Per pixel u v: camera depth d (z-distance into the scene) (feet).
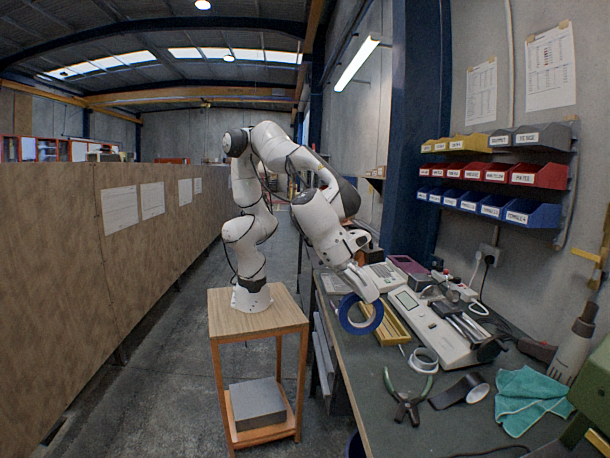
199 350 5.831
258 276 3.124
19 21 11.475
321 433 3.828
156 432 3.441
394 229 4.303
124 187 5.085
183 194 8.799
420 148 4.282
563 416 1.150
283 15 17.131
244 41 21.817
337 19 13.127
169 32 19.454
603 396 0.584
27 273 2.552
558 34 1.707
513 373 1.683
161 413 3.859
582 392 0.687
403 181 4.396
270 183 50.185
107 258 4.532
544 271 2.183
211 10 15.702
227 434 3.008
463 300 3.170
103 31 15.960
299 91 27.994
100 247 4.307
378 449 1.242
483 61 2.969
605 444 0.485
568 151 1.743
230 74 31.283
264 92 32.069
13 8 9.853
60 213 3.227
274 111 49.282
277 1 15.240
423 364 1.888
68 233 3.422
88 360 3.657
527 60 2.209
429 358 2.075
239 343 6.283
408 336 2.289
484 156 3.056
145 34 19.226
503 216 2.206
